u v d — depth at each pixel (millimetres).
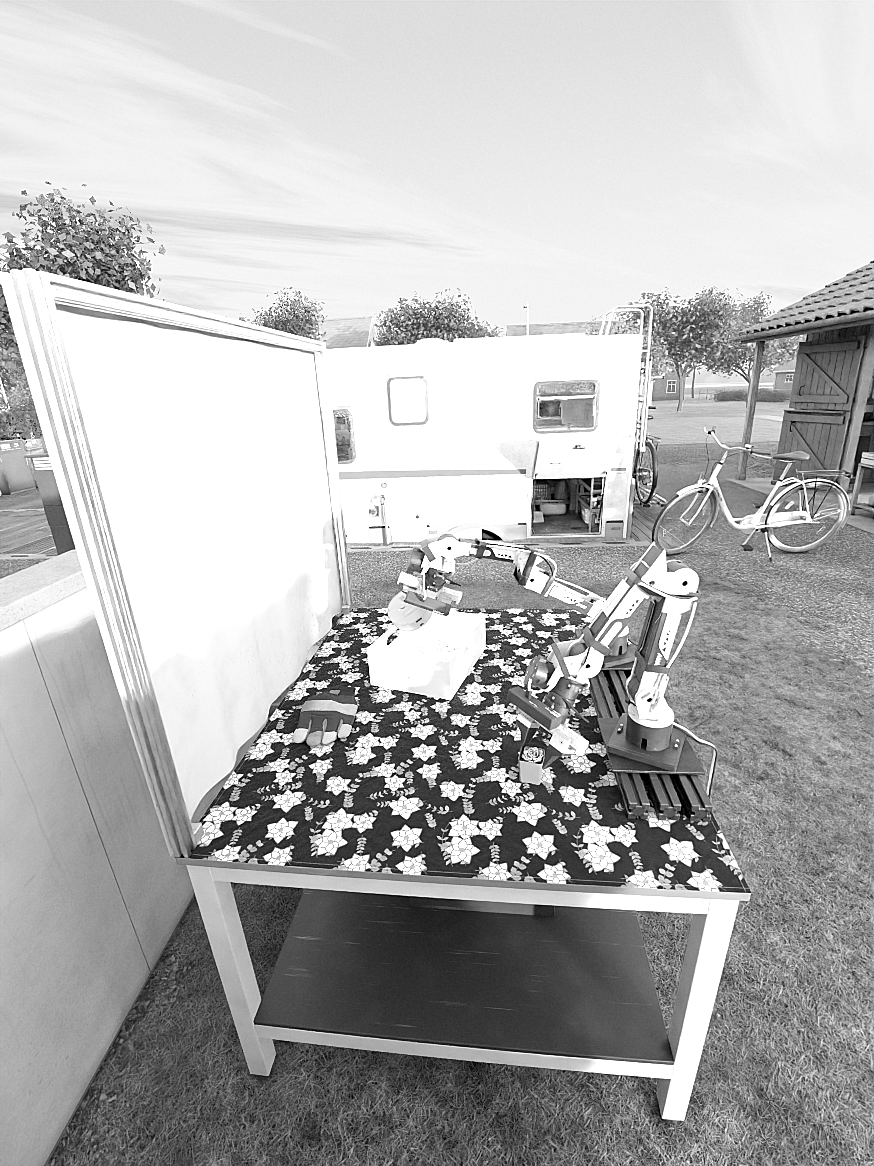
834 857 1736
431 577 1418
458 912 1375
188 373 1043
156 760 888
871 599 3726
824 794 2005
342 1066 1249
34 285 639
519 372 5035
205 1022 1350
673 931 1521
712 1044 1254
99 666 1307
